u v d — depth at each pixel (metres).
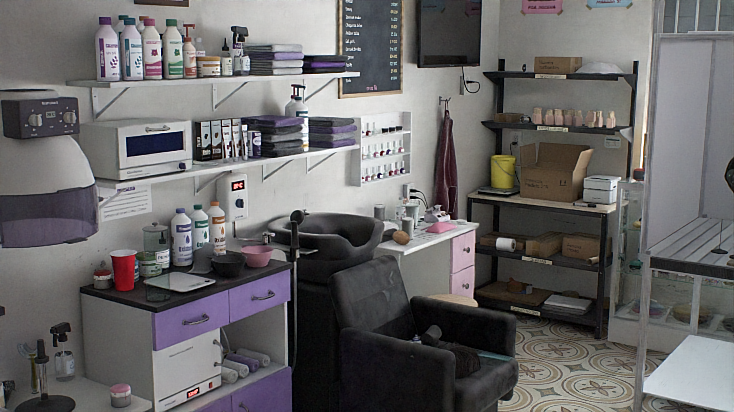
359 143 4.292
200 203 3.482
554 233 5.448
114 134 2.820
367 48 4.337
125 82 2.800
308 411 3.777
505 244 5.308
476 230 5.640
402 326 3.743
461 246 4.591
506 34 5.554
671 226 3.957
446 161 5.042
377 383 3.345
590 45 5.243
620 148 5.234
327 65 3.718
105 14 2.989
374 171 4.458
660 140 3.646
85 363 3.072
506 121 5.363
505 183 5.372
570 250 5.196
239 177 3.550
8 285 2.792
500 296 5.448
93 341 3.022
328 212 4.009
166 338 2.861
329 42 4.080
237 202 3.540
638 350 3.676
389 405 3.327
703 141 4.280
